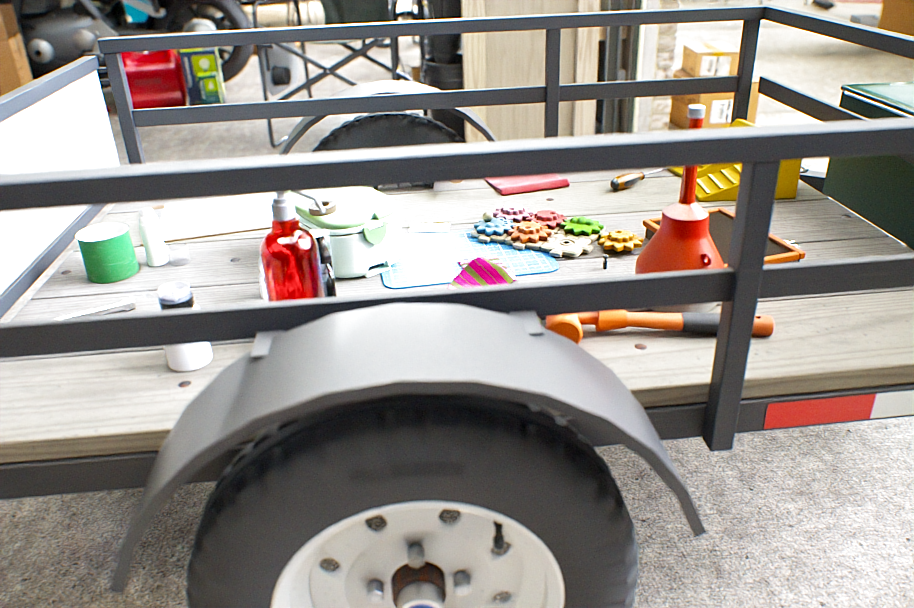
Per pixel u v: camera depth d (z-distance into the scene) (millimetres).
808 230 1374
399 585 848
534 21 1693
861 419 994
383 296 819
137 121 1718
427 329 755
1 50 3879
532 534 798
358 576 870
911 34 5369
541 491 765
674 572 1203
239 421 685
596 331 1062
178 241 1435
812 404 973
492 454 740
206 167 725
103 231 1315
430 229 1436
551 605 861
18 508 1387
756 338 1039
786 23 1643
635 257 1294
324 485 734
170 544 1295
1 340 794
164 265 1335
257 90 4786
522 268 1264
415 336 740
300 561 790
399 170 741
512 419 763
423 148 756
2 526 1345
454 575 878
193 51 4242
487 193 1616
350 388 667
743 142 763
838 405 979
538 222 1394
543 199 1570
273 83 3514
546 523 788
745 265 832
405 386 672
